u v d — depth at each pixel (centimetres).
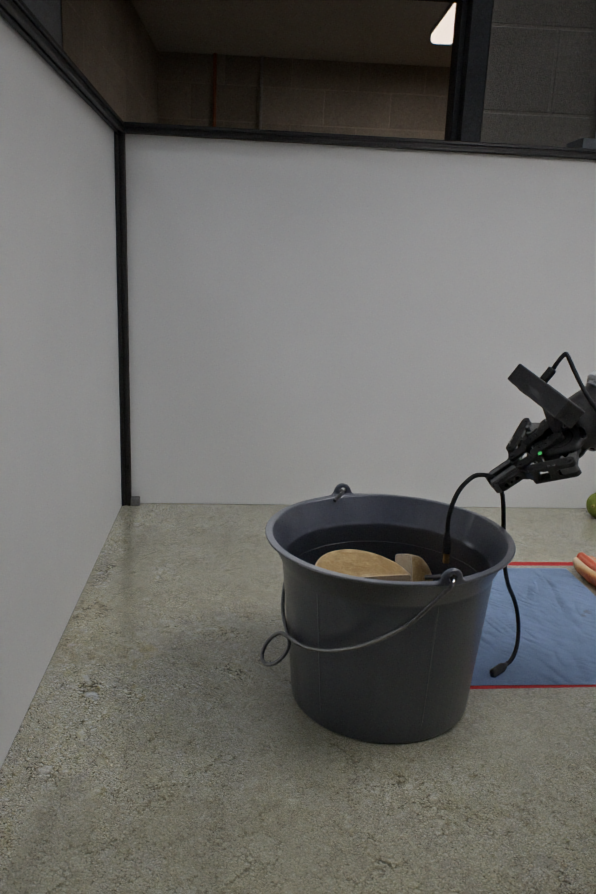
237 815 76.1
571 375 170.4
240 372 163.9
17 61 82.7
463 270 162.3
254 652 107.6
